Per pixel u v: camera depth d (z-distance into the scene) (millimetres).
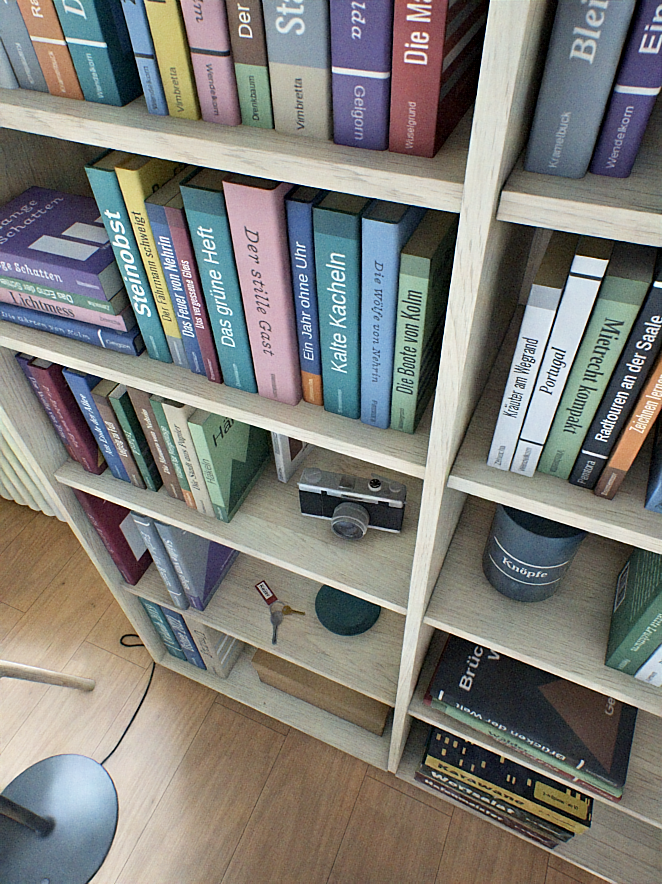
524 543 677
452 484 554
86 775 1360
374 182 379
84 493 961
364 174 379
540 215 352
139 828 1303
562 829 1075
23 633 1597
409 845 1265
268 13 364
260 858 1261
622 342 424
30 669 1297
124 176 502
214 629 1254
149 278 576
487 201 346
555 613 754
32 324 698
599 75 318
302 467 919
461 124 410
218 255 510
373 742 1310
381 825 1289
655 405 439
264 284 511
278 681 1345
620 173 352
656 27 303
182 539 981
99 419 810
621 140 341
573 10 304
